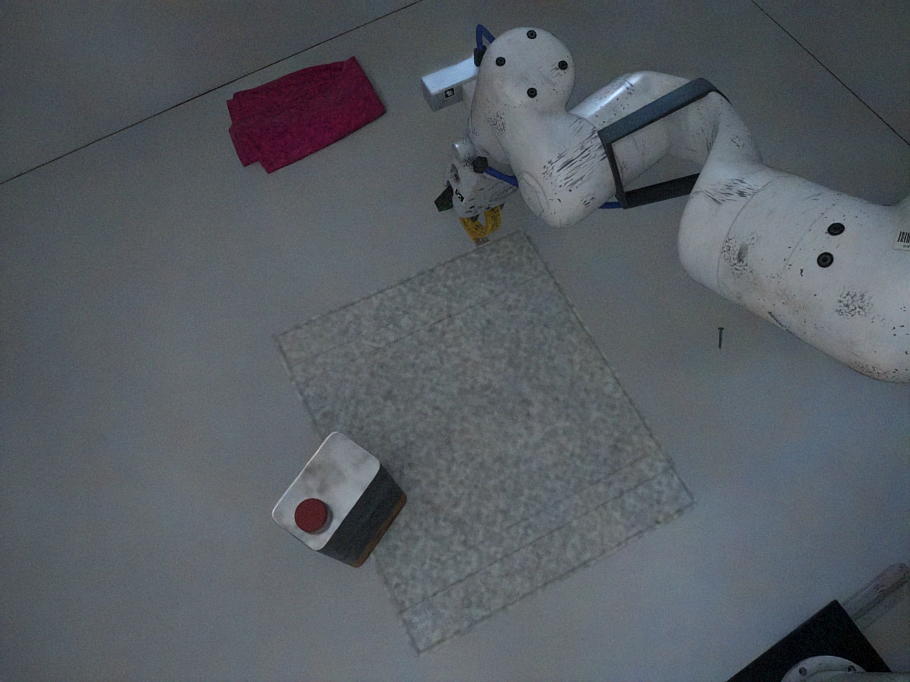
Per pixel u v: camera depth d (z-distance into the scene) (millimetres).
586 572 859
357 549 801
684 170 1110
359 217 1074
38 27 941
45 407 948
